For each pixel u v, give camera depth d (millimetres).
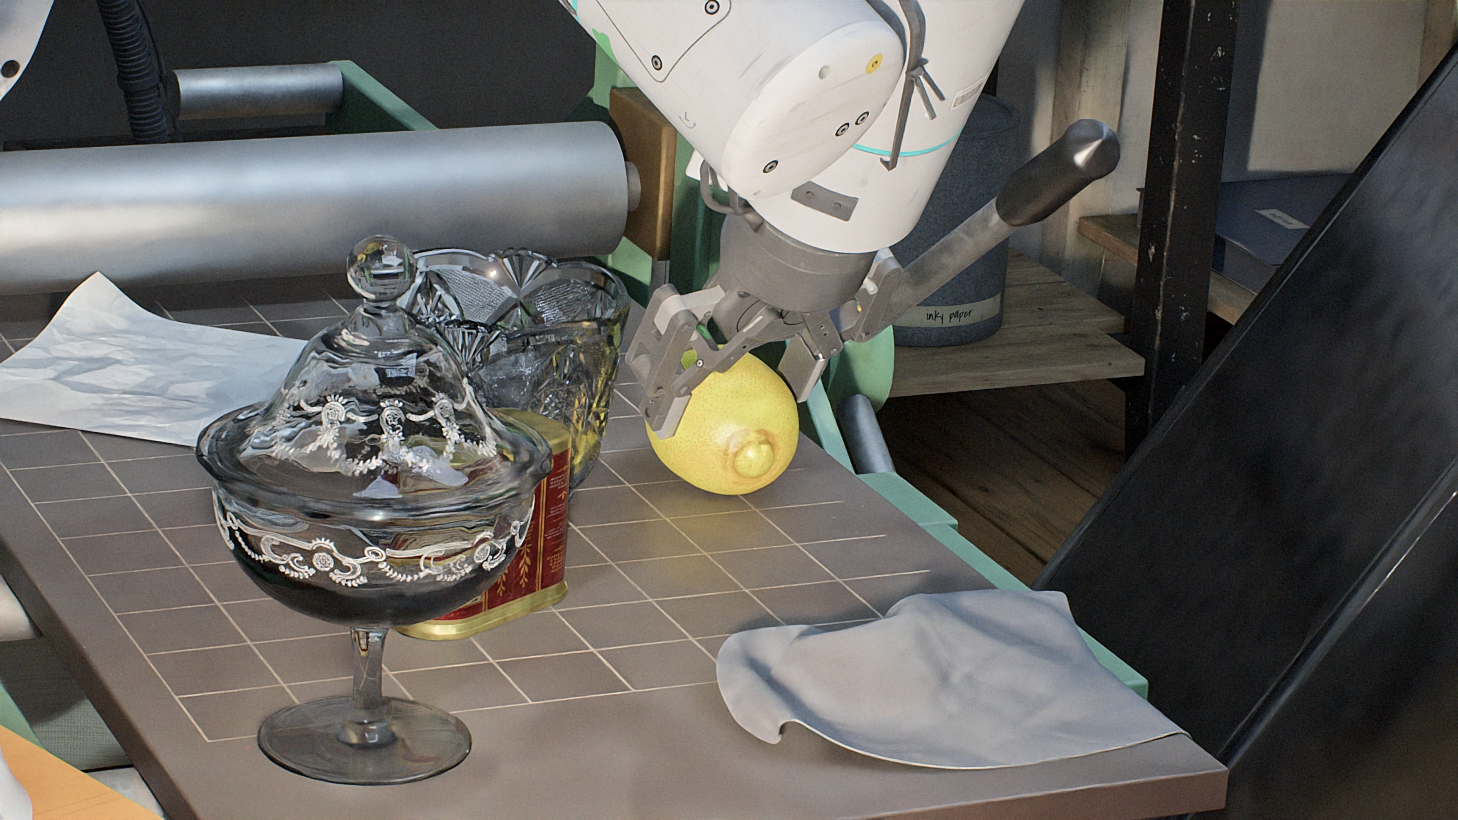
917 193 1904
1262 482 2995
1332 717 2766
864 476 2195
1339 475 2887
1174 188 4401
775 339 2028
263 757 1742
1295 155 5232
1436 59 5167
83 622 1871
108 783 1761
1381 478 2826
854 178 1879
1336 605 2774
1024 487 4648
